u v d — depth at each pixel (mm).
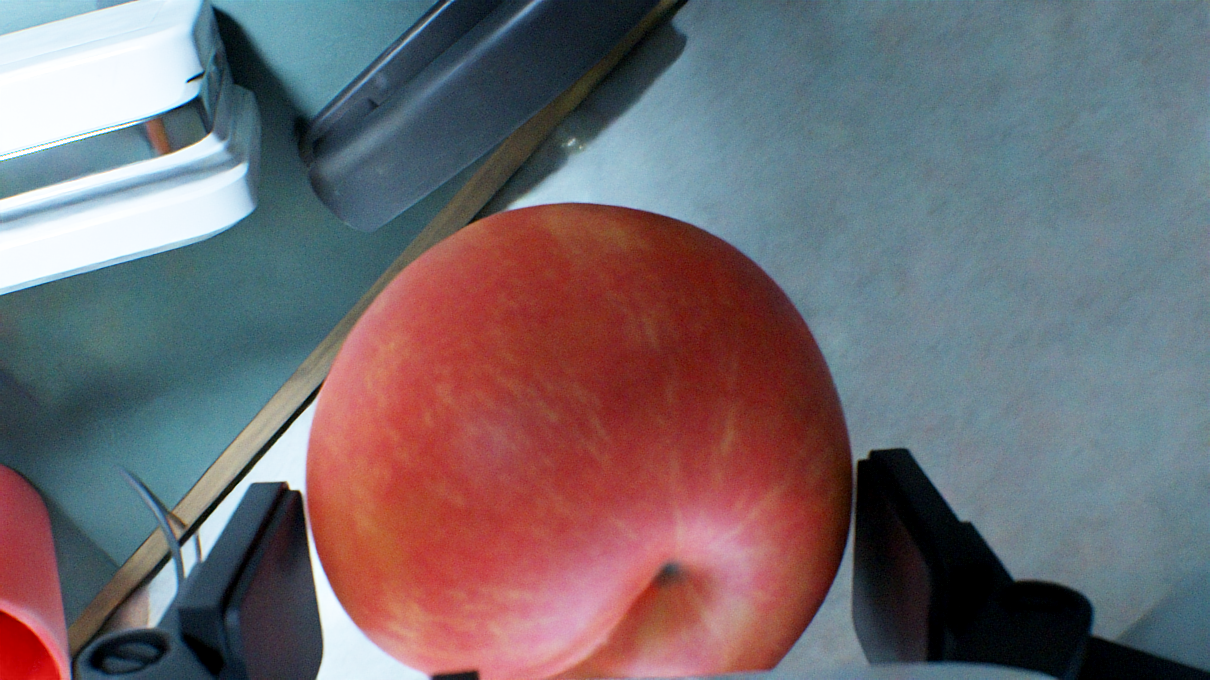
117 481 485
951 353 270
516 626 145
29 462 468
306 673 166
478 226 168
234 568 142
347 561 152
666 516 145
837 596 258
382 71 414
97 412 465
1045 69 295
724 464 148
